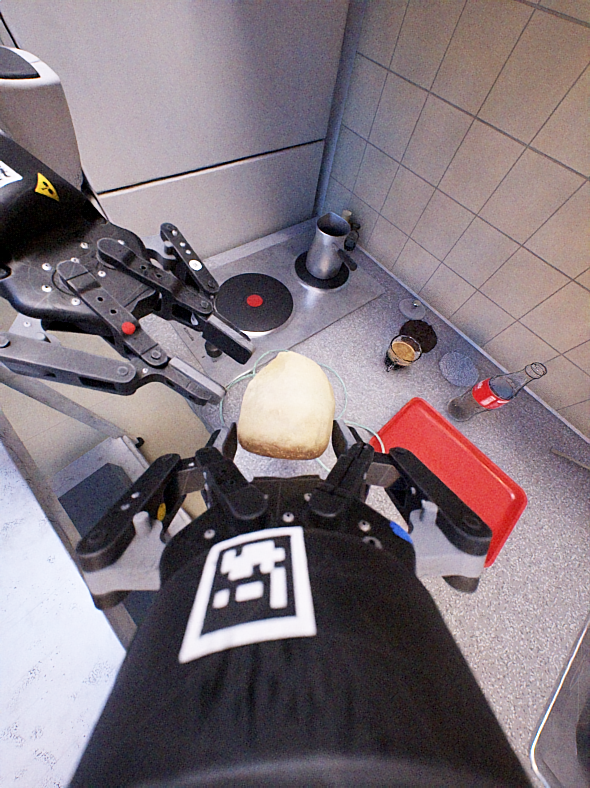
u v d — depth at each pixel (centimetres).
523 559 41.9
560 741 32.9
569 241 40.6
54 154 17.0
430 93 44.2
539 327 49.3
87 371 12.6
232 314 54.9
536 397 56.1
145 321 53.3
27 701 28.1
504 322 53.5
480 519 8.8
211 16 36.1
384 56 46.4
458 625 37.1
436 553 8.4
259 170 56.4
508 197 43.4
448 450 48.4
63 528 36.9
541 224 42.0
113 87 35.4
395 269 66.7
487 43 36.9
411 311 62.3
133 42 33.7
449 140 45.4
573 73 32.9
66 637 30.6
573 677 35.7
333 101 58.1
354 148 58.9
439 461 47.2
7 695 28.1
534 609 39.0
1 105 13.6
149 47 34.8
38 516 35.3
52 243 13.7
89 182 41.3
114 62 33.9
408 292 66.2
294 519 9.0
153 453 128.1
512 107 38.1
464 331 61.0
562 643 37.6
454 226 51.5
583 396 49.6
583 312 43.5
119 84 35.5
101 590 8.1
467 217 49.1
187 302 16.4
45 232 13.4
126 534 8.7
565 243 41.0
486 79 38.7
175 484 12.6
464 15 37.2
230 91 43.4
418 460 12.3
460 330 61.7
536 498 46.5
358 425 48.0
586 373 47.5
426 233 56.3
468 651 35.9
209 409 46.7
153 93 38.1
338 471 10.7
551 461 50.0
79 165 18.9
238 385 49.4
